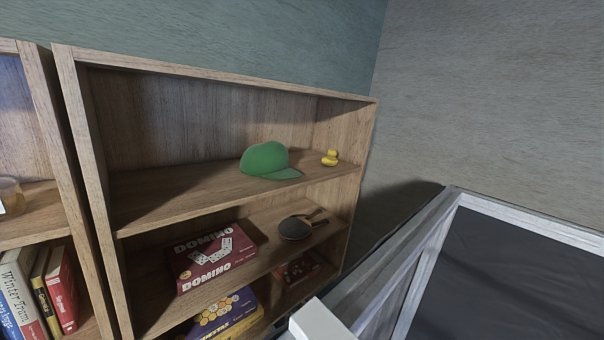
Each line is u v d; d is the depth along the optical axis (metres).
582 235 0.445
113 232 0.381
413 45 1.208
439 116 1.160
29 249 0.438
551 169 0.885
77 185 0.397
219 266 0.657
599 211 0.809
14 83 0.454
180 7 0.620
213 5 0.675
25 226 0.370
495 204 0.541
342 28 1.089
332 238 1.152
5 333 0.418
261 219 0.997
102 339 0.476
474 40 1.010
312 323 0.184
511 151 0.967
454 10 1.051
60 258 0.471
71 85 0.290
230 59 0.761
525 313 0.559
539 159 0.906
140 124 0.624
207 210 0.496
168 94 0.648
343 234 1.089
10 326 0.419
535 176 0.922
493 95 0.987
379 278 0.260
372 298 0.232
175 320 0.531
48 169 0.526
